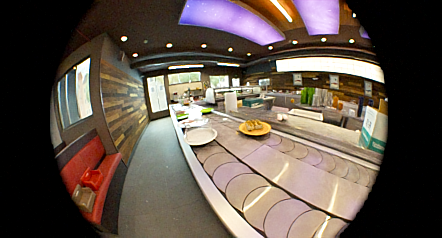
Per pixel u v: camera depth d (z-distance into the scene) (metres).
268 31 1.509
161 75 4.778
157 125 3.971
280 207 0.100
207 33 2.060
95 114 0.727
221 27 1.502
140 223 0.347
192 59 3.474
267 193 0.142
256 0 0.747
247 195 0.152
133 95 2.611
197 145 0.351
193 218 0.629
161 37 1.696
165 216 0.582
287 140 0.313
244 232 0.071
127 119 1.908
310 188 0.103
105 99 0.927
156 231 0.340
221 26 1.462
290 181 0.147
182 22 1.129
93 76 0.557
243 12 0.977
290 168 0.183
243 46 3.118
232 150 0.313
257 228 0.074
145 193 0.832
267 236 0.052
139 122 2.921
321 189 0.082
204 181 0.197
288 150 0.258
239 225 0.086
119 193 0.581
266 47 3.014
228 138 0.396
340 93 1.583
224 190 0.172
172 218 0.580
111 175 0.595
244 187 0.172
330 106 1.092
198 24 1.303
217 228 0.515
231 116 0.694
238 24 1.382
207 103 2.008
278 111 0.938
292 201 0.101
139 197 0.725
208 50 3.378
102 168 0.563
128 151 1.526
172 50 2.708
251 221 0.091
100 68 0.636
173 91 5.357
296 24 1.079
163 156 1.798
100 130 0.824
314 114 0.654
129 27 0.762
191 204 0.819
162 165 1.513
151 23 1.016
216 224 0.565
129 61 2.051
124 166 1.118
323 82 2.224
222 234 0.440
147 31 1.209
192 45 2.695
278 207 0.102
